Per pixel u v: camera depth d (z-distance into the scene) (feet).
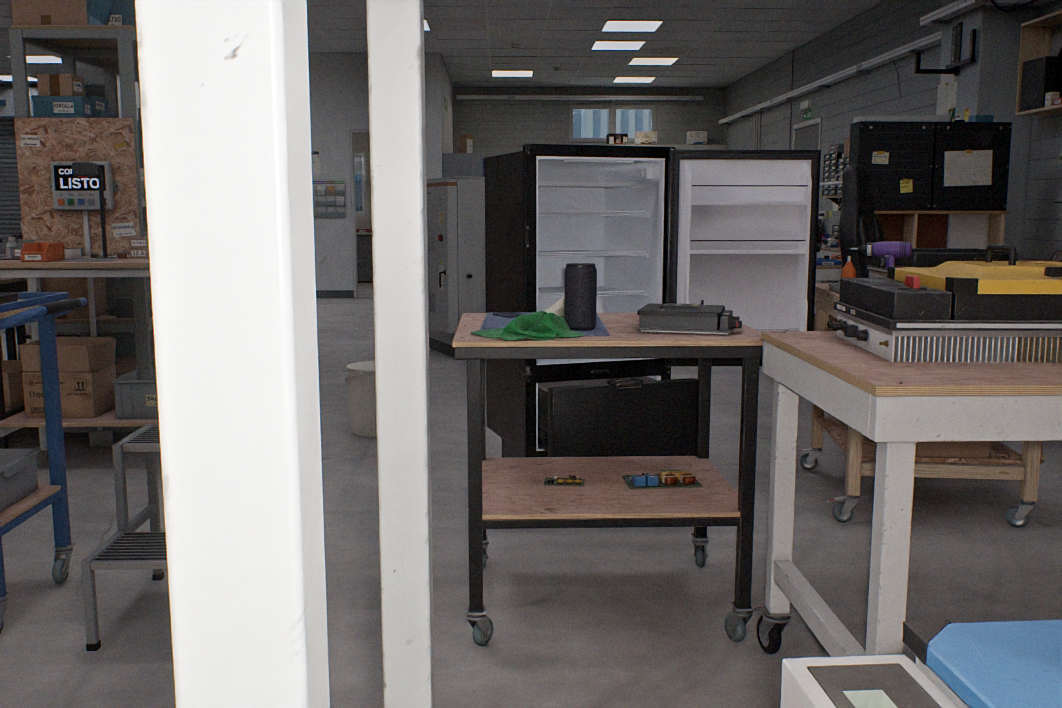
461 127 49.574
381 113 2.081
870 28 30.019
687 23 32.537
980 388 5.280
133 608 8.880
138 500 12.179
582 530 11.044
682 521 7.900
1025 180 21.089
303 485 0.824
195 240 0.769
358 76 38.587
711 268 11.913
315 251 39.549
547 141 49.812
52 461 9.352
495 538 10.777
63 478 9.422
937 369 5.788
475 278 23.439
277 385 0.788
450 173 39.431
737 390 19.561
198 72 0.750
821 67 34.641
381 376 2.165
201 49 0.748
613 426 11.264
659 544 10.581
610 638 8.263
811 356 6.356
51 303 8.375
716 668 7.720
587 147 11.564
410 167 2.100
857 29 31.143
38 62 40.795
